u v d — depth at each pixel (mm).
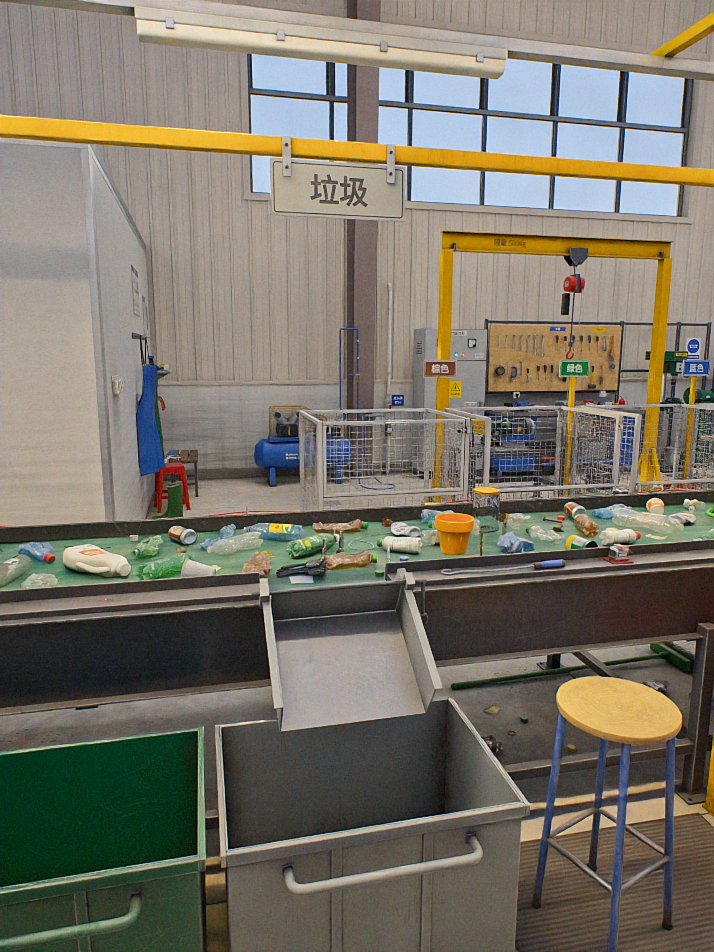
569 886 1969
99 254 3901
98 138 1491
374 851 1460
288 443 7820
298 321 8177
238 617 1920
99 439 3894
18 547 2470
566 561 2227
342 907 1466
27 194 3587
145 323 7063
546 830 1844
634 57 2346
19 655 1797
